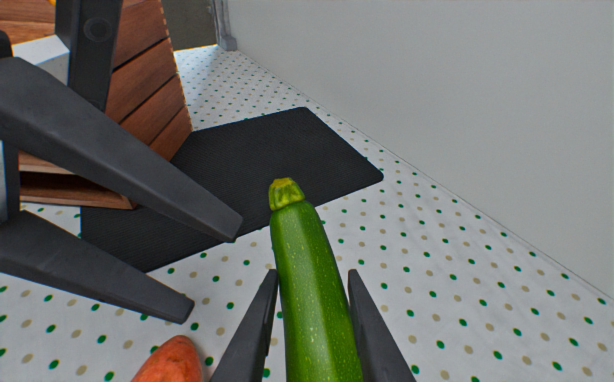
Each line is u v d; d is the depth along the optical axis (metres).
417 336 0.331
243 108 0.703
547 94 0.353
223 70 0.867
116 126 0.131
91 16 0.207
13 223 0.169
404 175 0.541
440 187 0.520
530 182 0.403
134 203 0.443
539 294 0.375
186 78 0.816
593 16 0.299
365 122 0.624
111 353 0.306
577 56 0.320
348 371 0.148
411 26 0.463
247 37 0.914
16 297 0.346
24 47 0.196
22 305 0.339
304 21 0.667
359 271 0.389
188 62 0.902
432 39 0.443
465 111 0.441
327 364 0.147
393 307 0.355
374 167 0.548
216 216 0.134
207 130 0.618
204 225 0.129
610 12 0.289
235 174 0.518
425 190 0.512
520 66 0.365
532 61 0.353
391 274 0.388
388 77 0.534
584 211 0.365
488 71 0.396
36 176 0.477
